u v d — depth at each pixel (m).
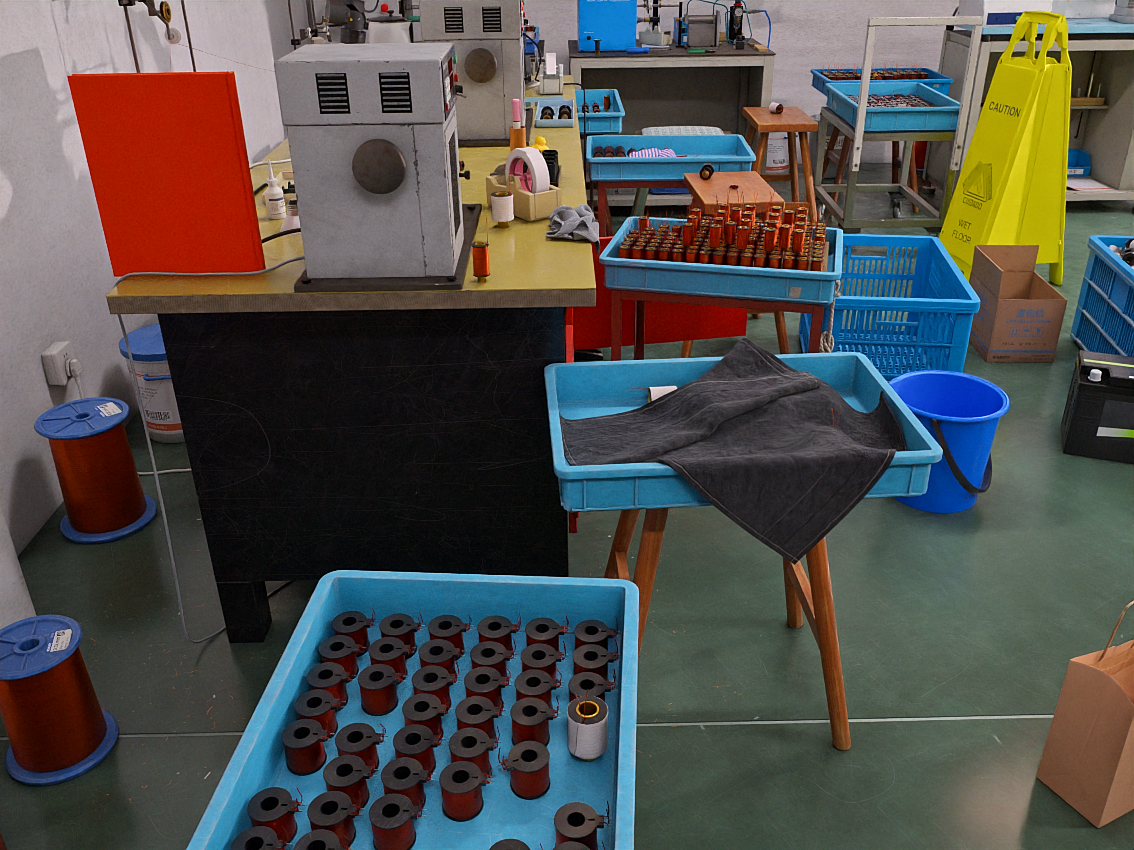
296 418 1.760
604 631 1.129
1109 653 1.584
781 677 1.887
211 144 1.530
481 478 1.824
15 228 2.282
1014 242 3.676
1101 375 2.575
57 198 2.475
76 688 1.662
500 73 2.423
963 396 2.464
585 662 1.082
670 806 1.620
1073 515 2.374
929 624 2.021
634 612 1.109
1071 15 4.520
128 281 1.601
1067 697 1.575
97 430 2.207
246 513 1.849
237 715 1.813
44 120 2.419
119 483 2.302
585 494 1.416
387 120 1.457
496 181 1.946
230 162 1.544
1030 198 3.610
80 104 1.496
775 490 1.410
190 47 1.860
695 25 4.432
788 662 1.924
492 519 1.866
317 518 1.857
